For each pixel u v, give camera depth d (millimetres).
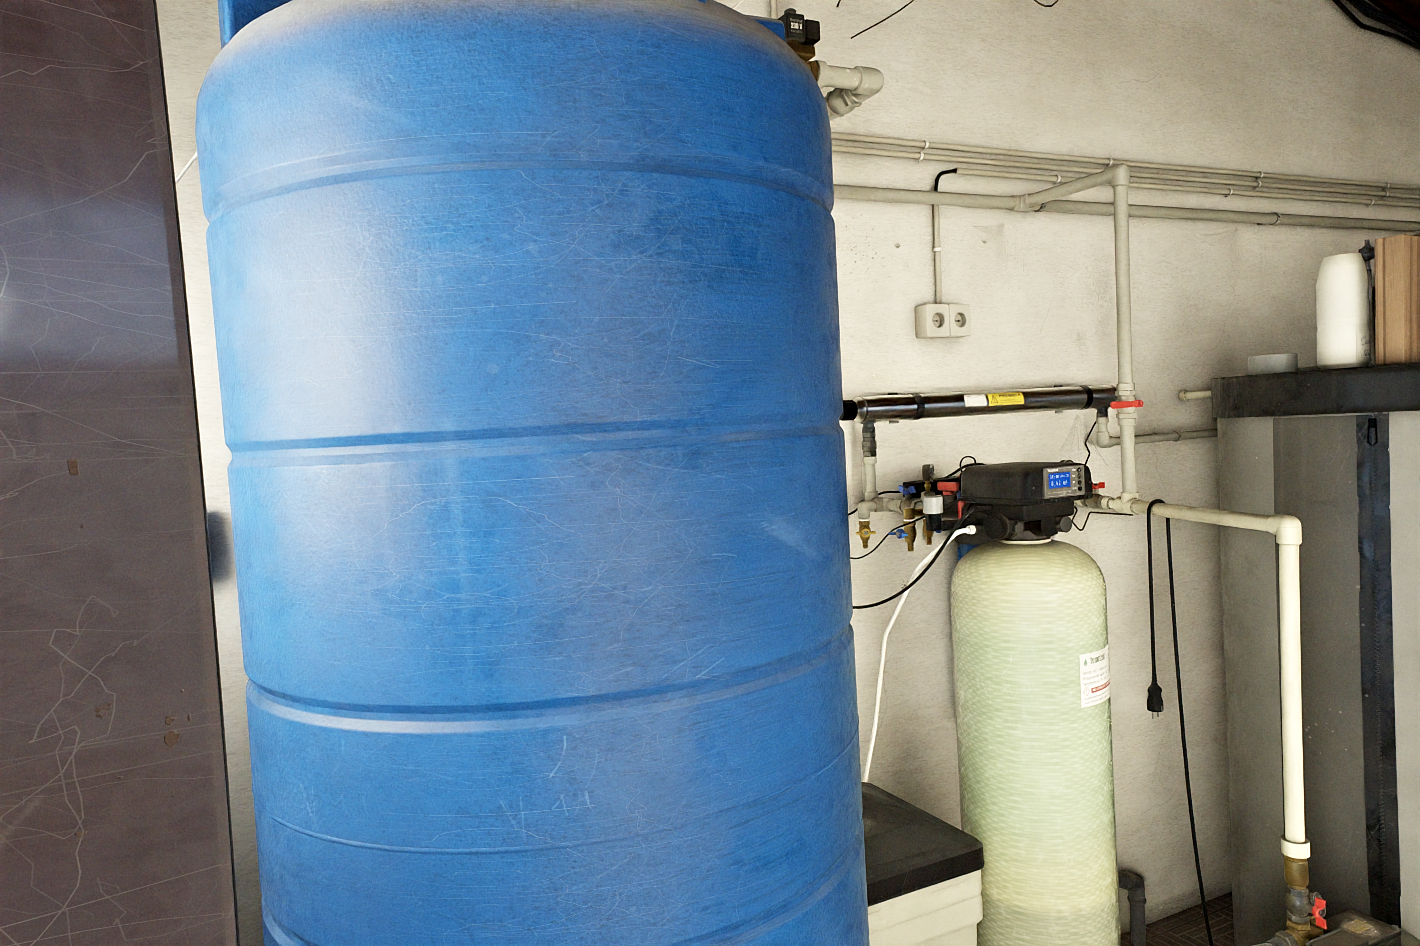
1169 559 2281
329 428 976
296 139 963
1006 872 1947
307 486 996
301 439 995
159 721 216
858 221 2451
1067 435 2804
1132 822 2970
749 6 2292
